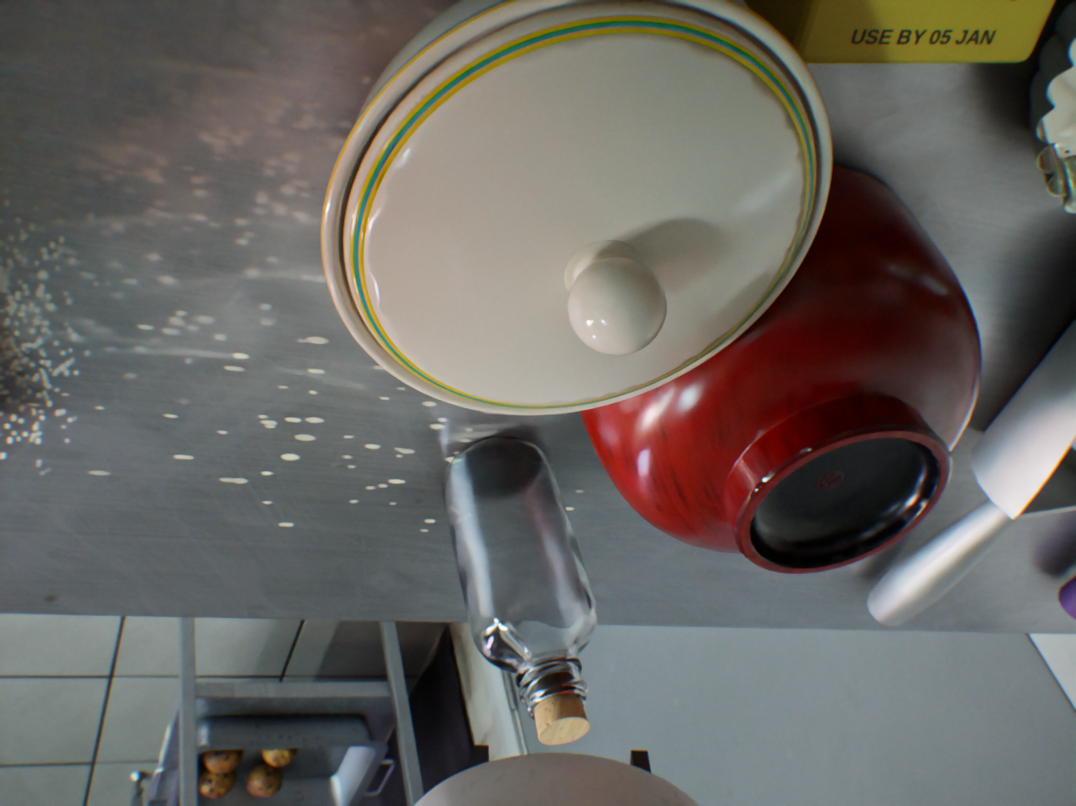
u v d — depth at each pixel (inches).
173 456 13.77
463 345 9.79
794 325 11.31
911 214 12.96
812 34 9.90
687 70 8.45
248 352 12.87
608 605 18.43
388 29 10.48
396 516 15.57
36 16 9.67
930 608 21.04
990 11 10.15
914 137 12.84
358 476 14.80
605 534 16.99
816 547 12.99
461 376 10.20
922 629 21.57
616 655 58.28
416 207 8.73
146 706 80.33
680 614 19.15
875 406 11.55
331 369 13.35
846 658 42.10
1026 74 12.56
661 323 8.84
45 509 13.92
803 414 11.60
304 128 11.01
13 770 82.31
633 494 12.93
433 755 80.51
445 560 16.54
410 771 67.35
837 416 11.44
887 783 39.49
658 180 8.84
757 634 47.32
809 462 12.03
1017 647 34.94
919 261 11.91
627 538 17.20
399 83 8.24
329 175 11.45
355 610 16.92
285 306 12.52
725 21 8.57
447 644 79.84
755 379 11.45
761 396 11.53
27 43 9.82
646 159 8.70
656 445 12.10
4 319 11.80
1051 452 15.34
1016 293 15.19
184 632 68.78
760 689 46.75
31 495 13.70
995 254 14.54
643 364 10.51
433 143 8.42
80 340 12.21
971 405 12.76
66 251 11.39
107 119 10.48
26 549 14.36
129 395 12.92
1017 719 34.67
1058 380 15.18
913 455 12.25
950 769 36.92
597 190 8.75
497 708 70.27
